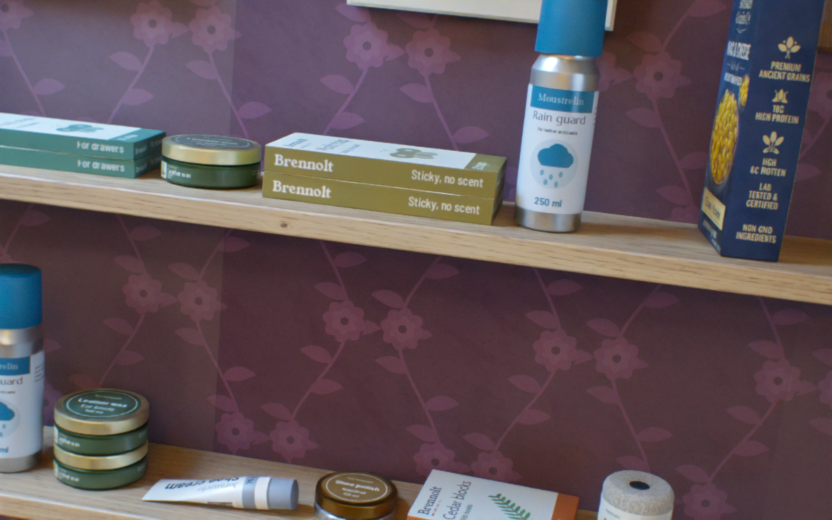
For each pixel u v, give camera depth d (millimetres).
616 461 1022
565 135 843
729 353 982
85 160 917
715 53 924
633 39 932
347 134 990
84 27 1005
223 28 985
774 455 997
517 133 966
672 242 873
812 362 972
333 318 1033
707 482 1013
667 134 946
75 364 1087
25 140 918
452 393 1032
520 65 952
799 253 878
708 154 918
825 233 945
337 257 1019
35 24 1012
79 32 1007
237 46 987
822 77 916
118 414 983
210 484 976
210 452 1082
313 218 858
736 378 986
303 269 1026
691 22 922
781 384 981
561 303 995
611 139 954
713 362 986
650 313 985
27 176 889
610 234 881
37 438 1008
